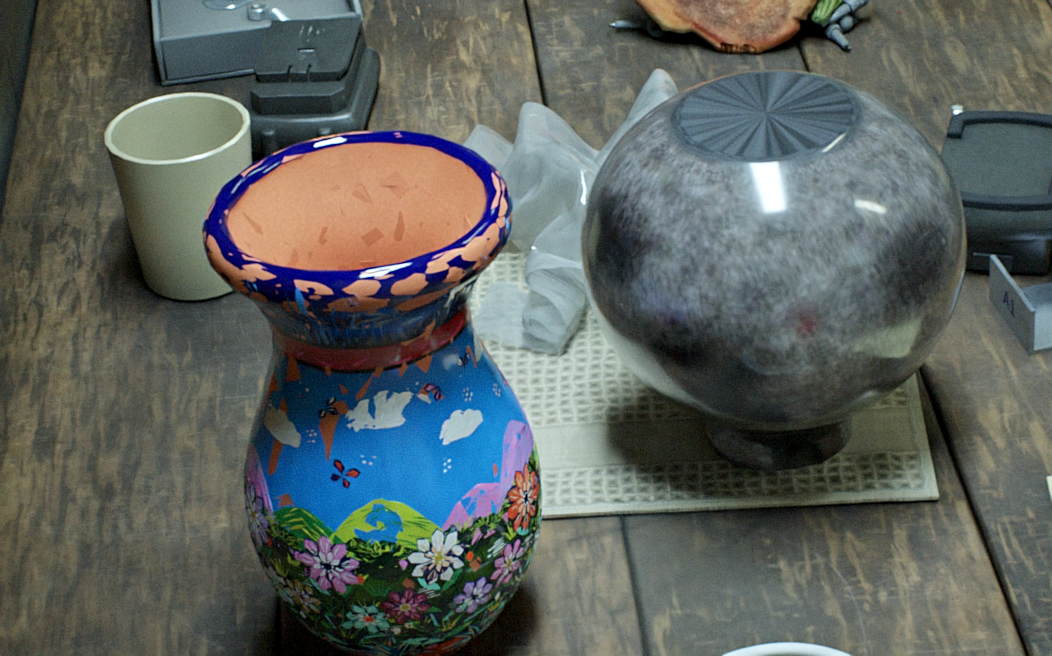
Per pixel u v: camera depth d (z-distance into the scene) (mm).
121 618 1283
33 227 1612
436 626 1180
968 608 1240
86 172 1666
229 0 1848
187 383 1453
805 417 1258
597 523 1316
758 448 1327
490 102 1702
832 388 1239
